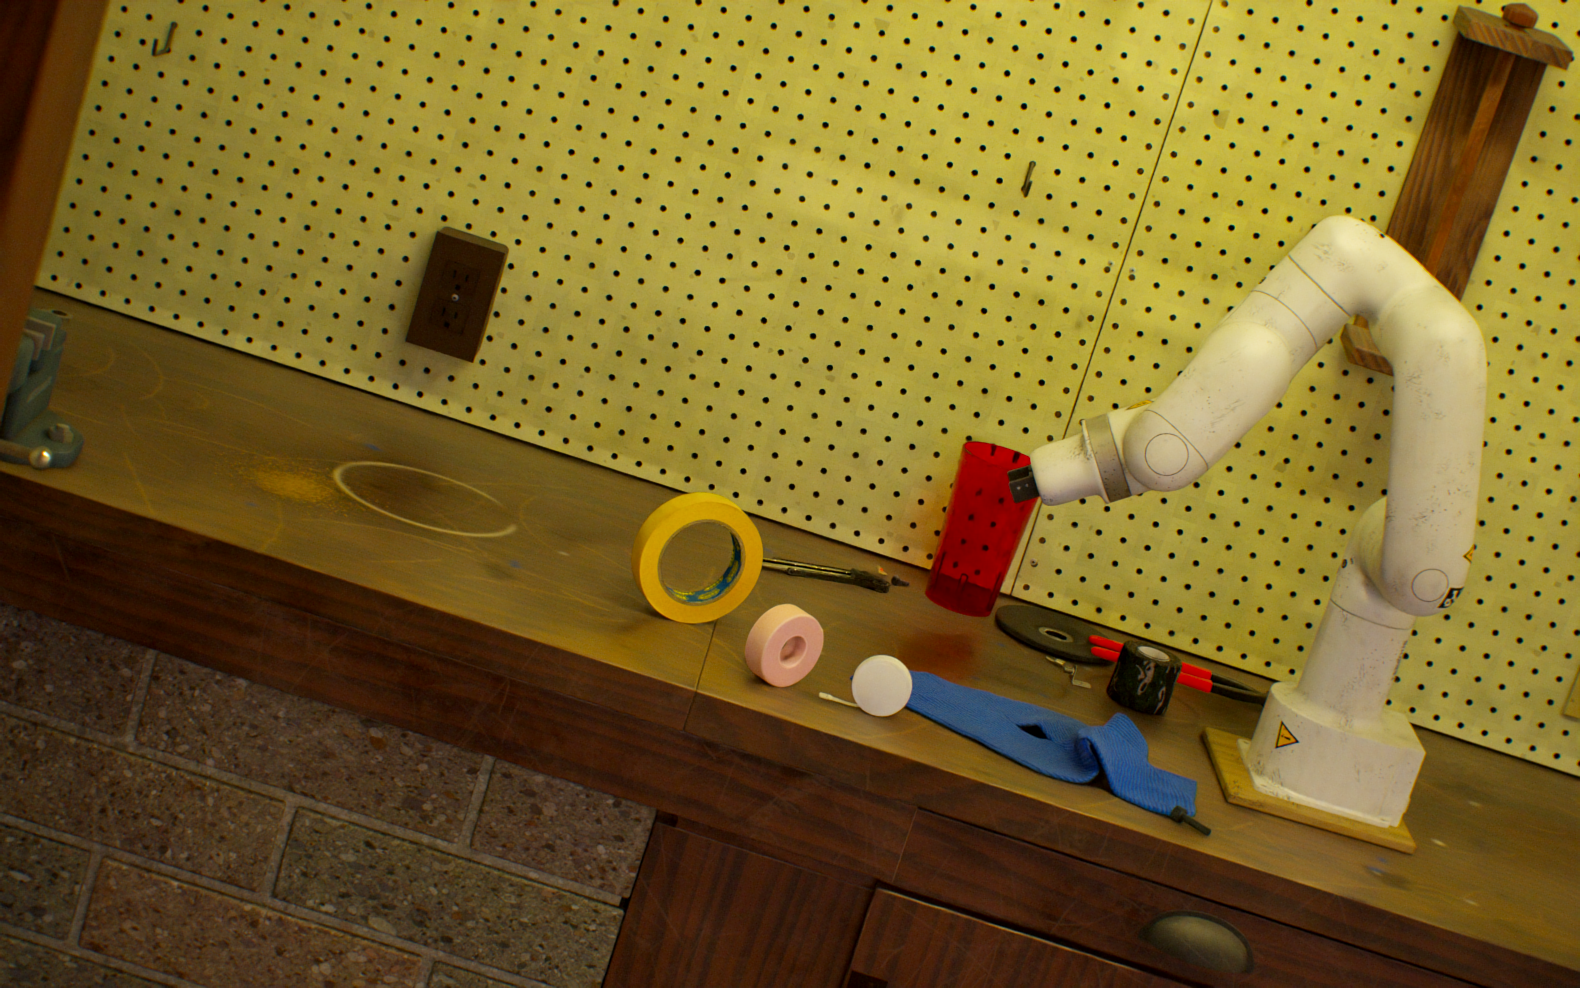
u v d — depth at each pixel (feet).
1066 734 11.033
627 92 11.954
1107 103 11.948
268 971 10.815
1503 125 11.756
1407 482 10.543
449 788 10.641
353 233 12.124
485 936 10.748
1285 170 11.890
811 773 10.493
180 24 11.986
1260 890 10.491
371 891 10.734
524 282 12.131
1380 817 11.100
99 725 10.658
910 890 10.631
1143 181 11.926
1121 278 12.009
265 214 12.126
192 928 10.795
